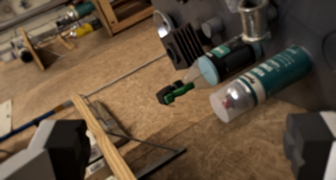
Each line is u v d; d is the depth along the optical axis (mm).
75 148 116
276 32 734
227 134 816
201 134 858
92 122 656
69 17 2176
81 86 1587
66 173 120
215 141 810
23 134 1339
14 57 2564
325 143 111
